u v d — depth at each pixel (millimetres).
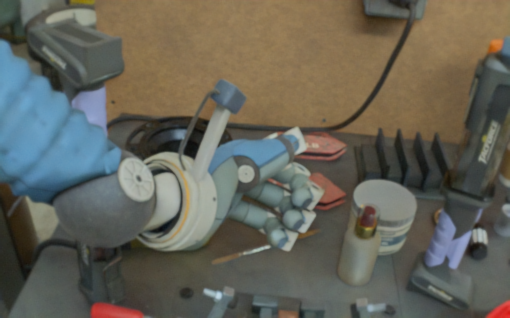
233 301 517
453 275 642
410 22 720
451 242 613
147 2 919
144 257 699
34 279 648
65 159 340
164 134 868
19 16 3282
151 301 637
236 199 596
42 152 332
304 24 926
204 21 935
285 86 1003
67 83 461
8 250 939
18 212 1076
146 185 391
